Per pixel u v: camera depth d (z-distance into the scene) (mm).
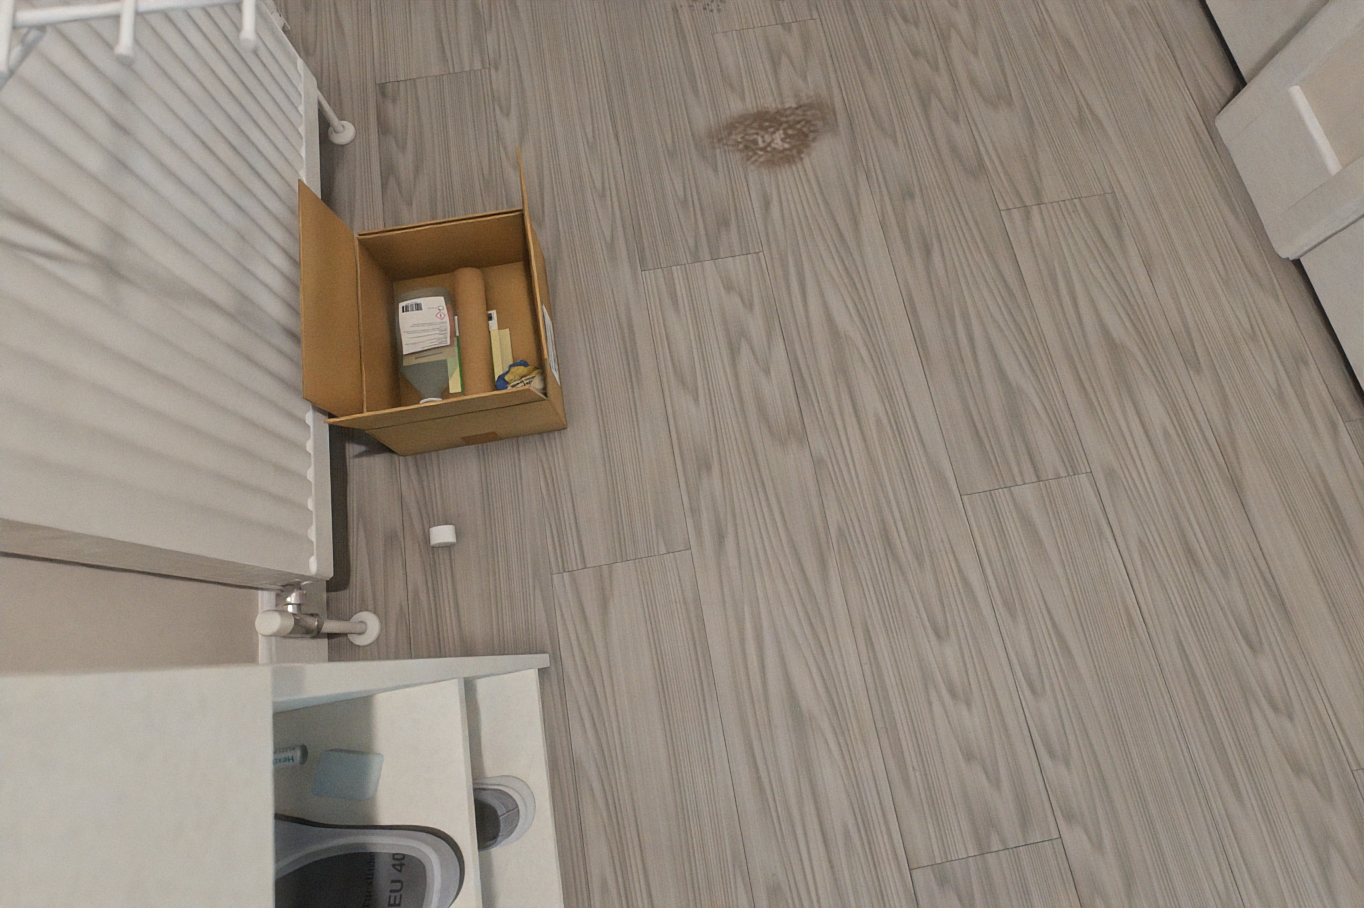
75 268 497
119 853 195
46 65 501
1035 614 926
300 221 810
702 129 1143
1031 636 918
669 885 835
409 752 544
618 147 1133
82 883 183
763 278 1066
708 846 847
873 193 1110
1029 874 839
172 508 551
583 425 998
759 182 1115
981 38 1199
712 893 833
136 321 553
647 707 891
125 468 512
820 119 1148
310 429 793
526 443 990
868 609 927
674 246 1081
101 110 548
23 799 171
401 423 864
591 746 878
